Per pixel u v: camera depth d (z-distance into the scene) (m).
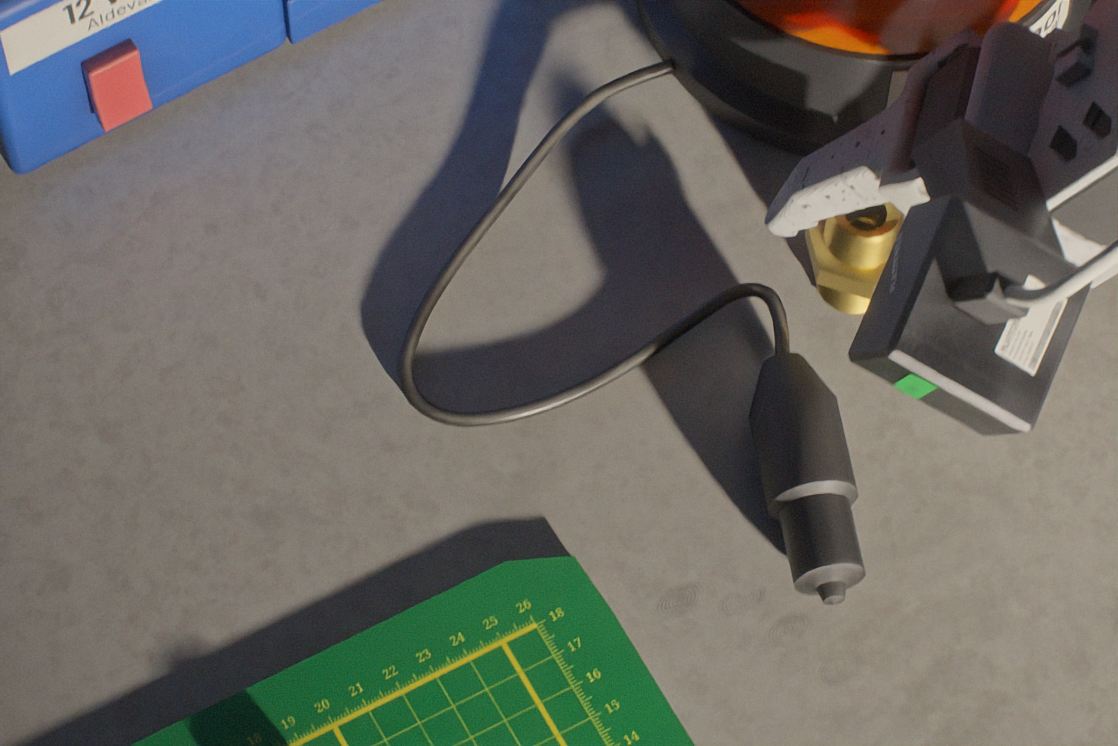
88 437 0.761
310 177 0.803
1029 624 0.737
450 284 0.786
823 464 0.733
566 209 0.799
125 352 0.774
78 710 0.722
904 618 0.738
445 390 0.770
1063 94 0.679
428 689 0.723
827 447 0.736
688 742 0.717
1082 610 0.740
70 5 0.741
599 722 0.720
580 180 0.804
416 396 0.763
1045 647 0.734
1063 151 0.674
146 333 0.777
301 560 0.744
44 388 0.768
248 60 0.811
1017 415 0.632
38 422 0.763
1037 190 0.667
